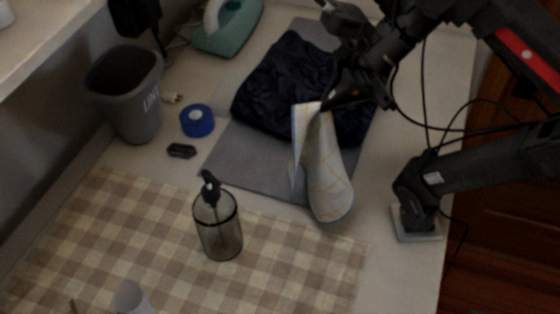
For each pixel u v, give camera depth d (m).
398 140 1.020
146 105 0.959
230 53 1.198
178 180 0.968
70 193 0.958
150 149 1.026
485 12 0.518
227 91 1.138
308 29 1.283
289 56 1.121
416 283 0.806
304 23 1.302
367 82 0.608
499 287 1.823
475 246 1.937
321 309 0.781
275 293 0.801
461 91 1.113
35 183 0.976
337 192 0.763
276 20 1.328
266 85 1.019
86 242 0.879
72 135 1.048
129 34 1.096
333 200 0.774
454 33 1.261
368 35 0.588
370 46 0.599
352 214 0.901
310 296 0.796
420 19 0.575
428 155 0.770
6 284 0.830
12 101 0.871
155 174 0.981
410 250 0.847
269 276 0.822
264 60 1.087
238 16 1.221
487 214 1.768
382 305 0.783
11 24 0.573
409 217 0.834
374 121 1.059
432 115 1.065
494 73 1.233
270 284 0.812
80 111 1.055
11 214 0.934
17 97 0.880
